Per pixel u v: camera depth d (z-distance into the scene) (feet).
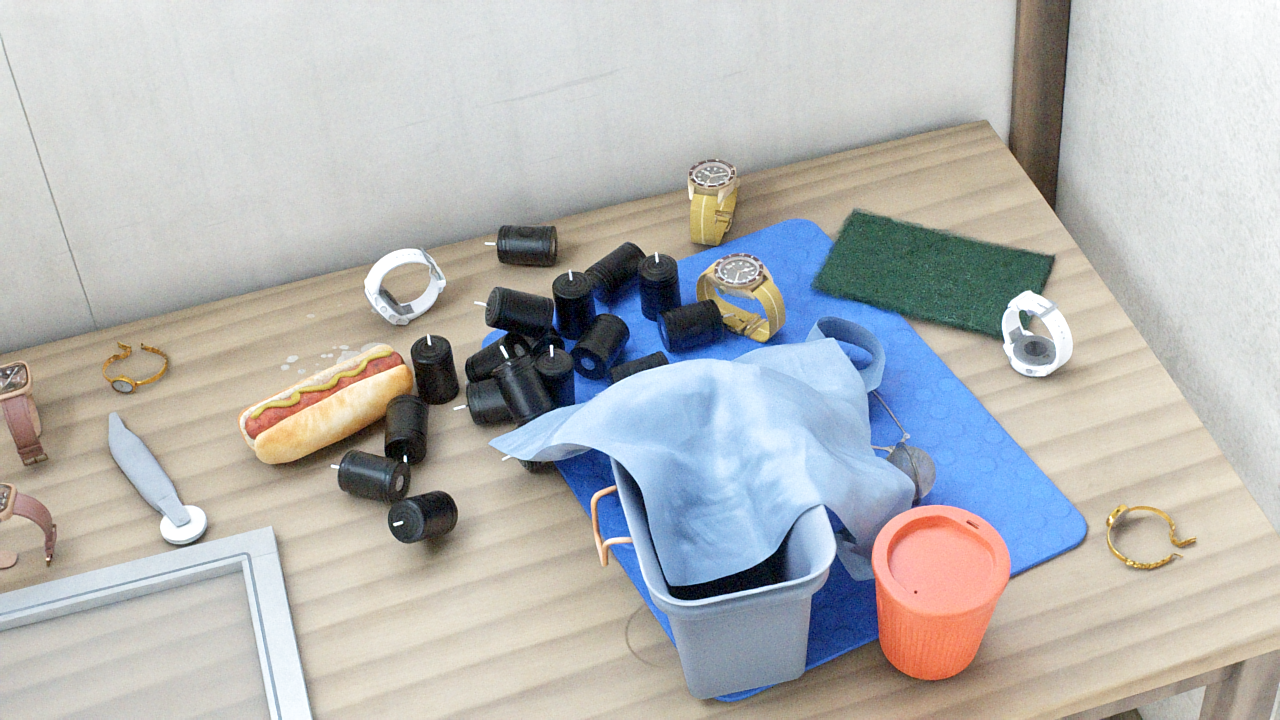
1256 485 5.560
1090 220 6.305
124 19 5.181
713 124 5.987
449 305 5.736
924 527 4.527
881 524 4.751
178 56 5.305
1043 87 6.202
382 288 5.648
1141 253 5.973
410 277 5.842
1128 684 4.582
